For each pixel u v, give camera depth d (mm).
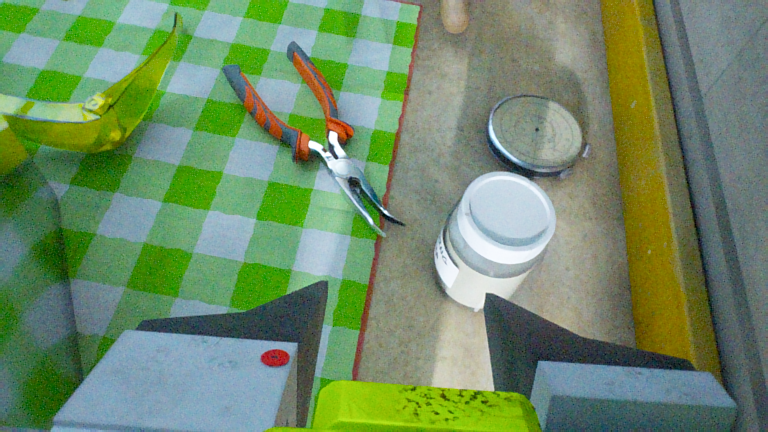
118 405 97
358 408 84
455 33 522
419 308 372
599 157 459
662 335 342
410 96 474
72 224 377
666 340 337
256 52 481
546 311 381
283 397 104
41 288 297
